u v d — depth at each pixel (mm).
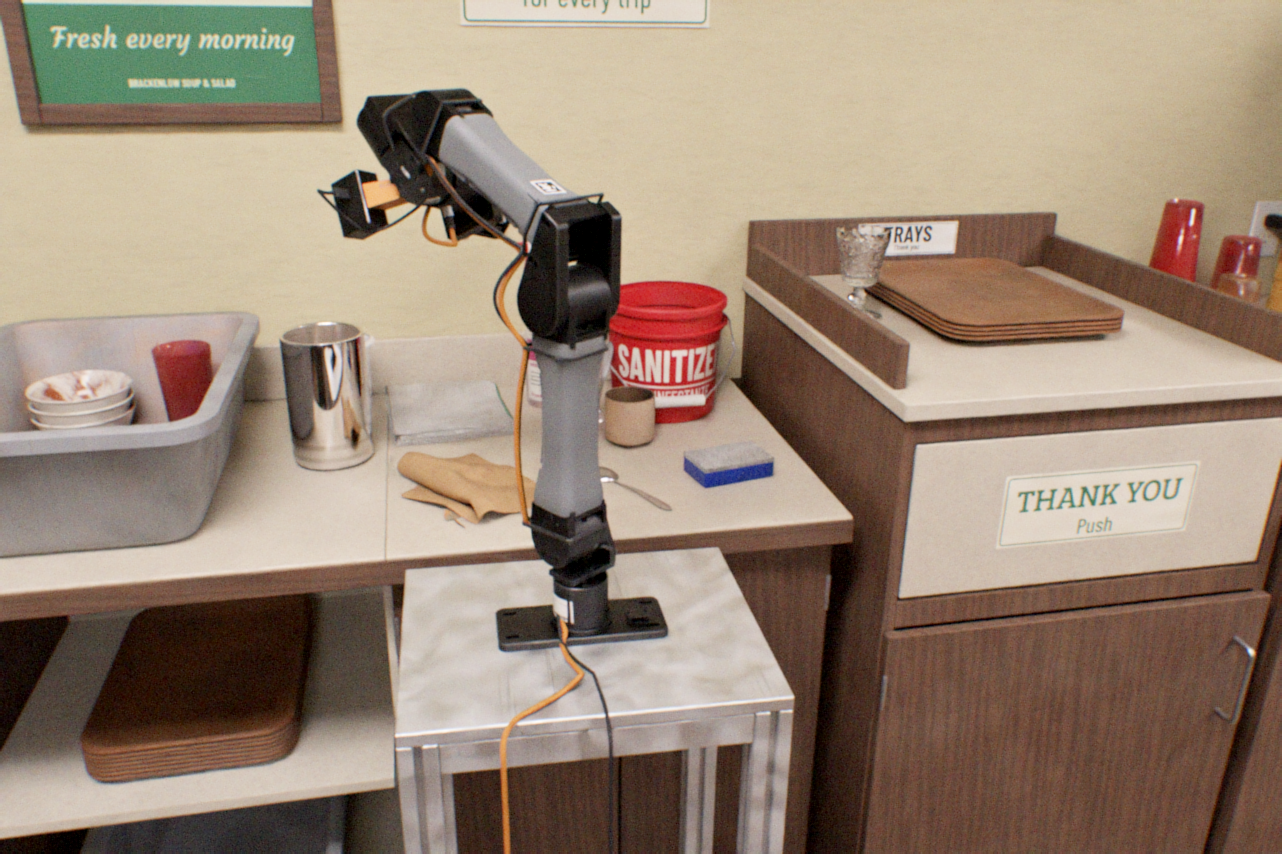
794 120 1900
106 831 1713
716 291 1826
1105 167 2062
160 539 1341
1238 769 1724
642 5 1770
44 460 1256
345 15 1687
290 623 1846
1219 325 1625
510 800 1549
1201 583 1567
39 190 1687
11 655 1663
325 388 1522
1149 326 1687
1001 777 1601
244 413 1796
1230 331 1604
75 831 1892
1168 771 1672
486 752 1034
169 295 1786
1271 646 1638
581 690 1076
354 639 1888
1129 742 1631
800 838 1696
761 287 1890
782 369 1808
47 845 1757
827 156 1937
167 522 1328
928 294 1760
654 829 1626
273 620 1855
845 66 1884
